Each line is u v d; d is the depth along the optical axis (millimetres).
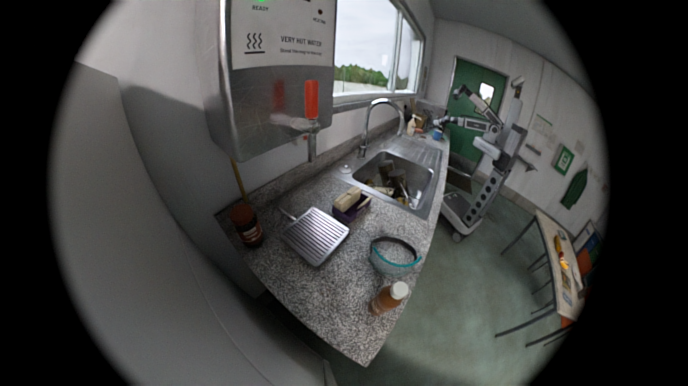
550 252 416
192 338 78
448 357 572
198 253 353
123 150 121
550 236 516
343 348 261
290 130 330
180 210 351
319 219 553
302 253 448
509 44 897
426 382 458
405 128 1533
